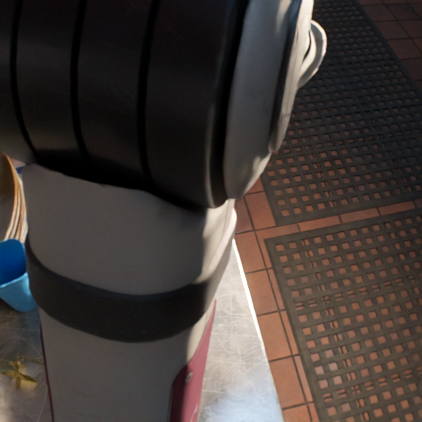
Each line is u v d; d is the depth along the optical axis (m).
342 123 2.132
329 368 1.545
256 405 0.616
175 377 0.145
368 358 1.560
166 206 0.107
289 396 1.503
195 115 0.087
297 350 1.586
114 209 0.107
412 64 2.366
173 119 0.089
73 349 0.136
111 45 0.085
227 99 0.093
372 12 2.611
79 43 0.088
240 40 0.091
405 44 2.456
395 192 1.924
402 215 1.863
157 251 0.114
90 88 0.090
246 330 0.673
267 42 0.087
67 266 0.120
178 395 0.151
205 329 0.161
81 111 0.093
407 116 2.161
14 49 0.091
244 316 0.684
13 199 0.721
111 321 0.123
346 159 2.021
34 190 0.113
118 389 0.140
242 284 0.711
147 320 0.123
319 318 1.641
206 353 0.176
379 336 1.606
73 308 0.124
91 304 0.121
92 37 0.086
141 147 0.096
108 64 0.087
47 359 0.151
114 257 0.114
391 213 1.874
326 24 2.533
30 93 0.094
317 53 0.377
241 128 0.091
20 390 0.622
